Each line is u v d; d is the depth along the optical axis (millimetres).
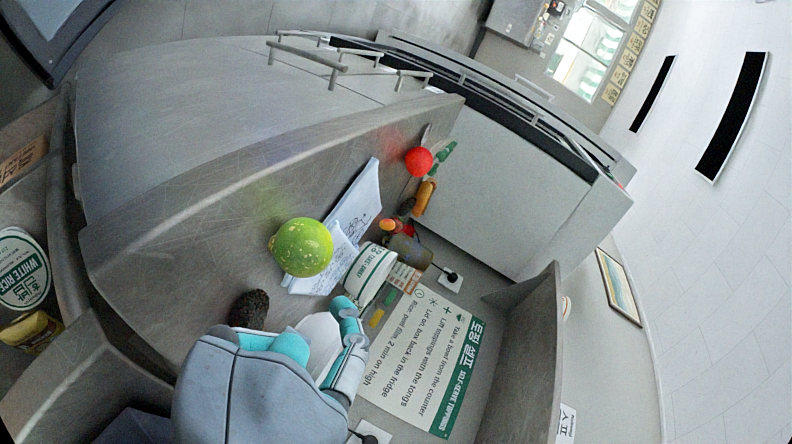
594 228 748
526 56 3546
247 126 220
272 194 186
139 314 95
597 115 3402
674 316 918
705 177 991
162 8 391
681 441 328
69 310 63
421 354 675
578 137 1260
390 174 455
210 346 82
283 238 196
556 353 478
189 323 146
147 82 223
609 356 858
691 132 1253
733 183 689
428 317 785
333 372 123
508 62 3732
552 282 707
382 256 530
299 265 196
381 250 549
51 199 89
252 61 403
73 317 63
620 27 2497
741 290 445
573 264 839
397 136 377
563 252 840
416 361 653
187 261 127
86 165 98
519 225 880
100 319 78
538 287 781
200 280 146
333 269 395
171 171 141
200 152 168
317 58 358
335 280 426
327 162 238
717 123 894
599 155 1237
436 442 479
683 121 1392
